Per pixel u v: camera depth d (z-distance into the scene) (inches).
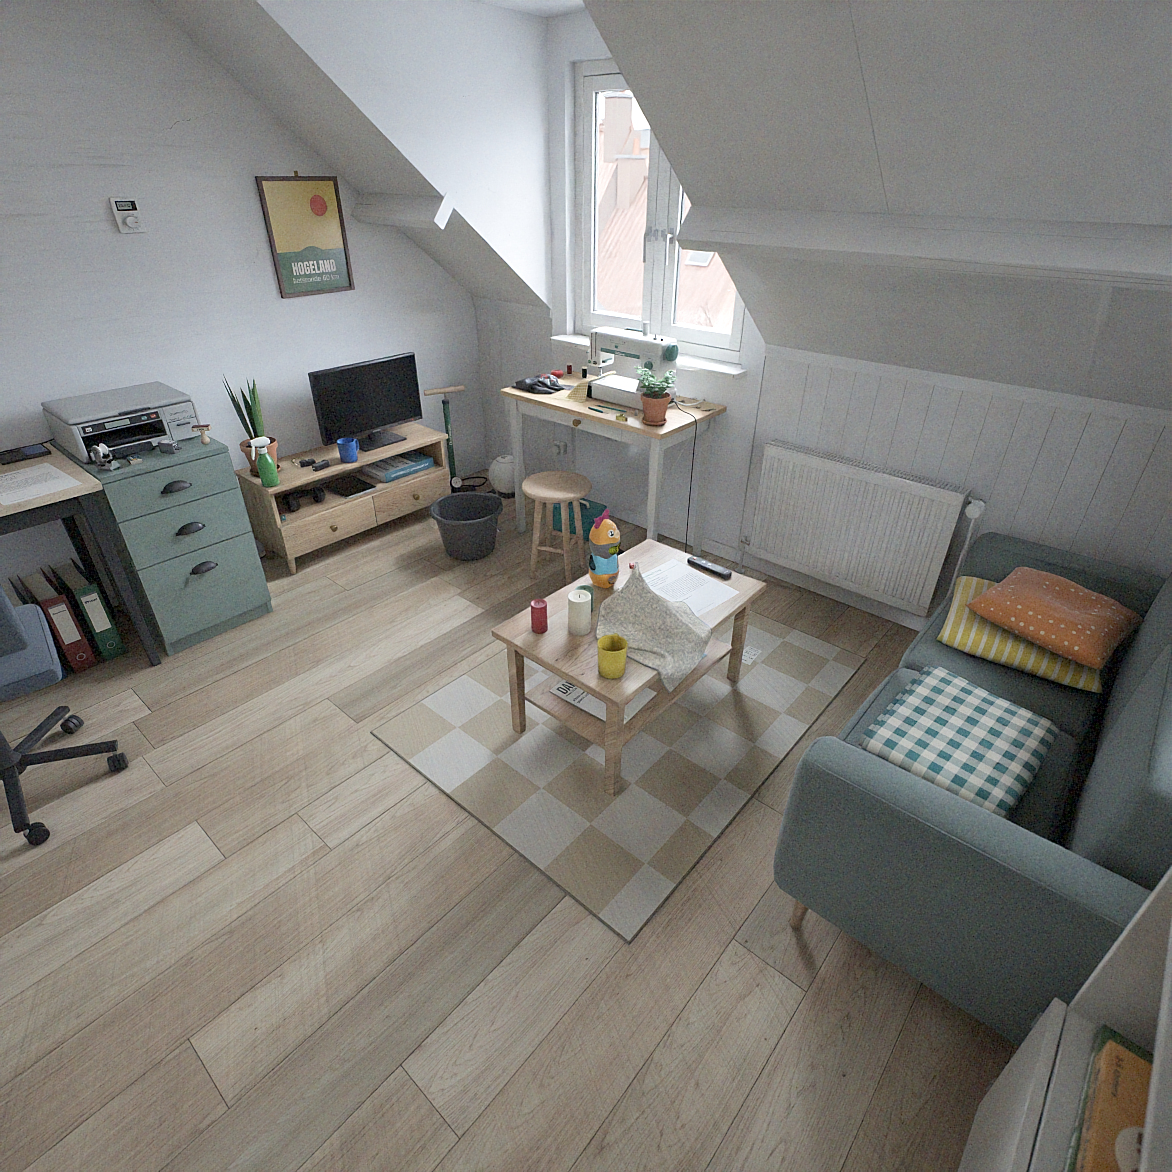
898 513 99.47
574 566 125.85
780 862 61.35
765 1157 50.44
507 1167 49.83
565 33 108.69
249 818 76.47
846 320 89.75
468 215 111.64
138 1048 56.40
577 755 84.75
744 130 65.42
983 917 48.65
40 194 88.78
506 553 129.97
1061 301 68.63
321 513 120.81
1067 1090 38.22
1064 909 44.50
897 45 50.46
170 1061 55.60
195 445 96.64
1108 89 46.80
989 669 73.37
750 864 71.82
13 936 64.57
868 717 67.36
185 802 78.36
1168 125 47.33
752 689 95.82
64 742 86.44
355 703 93.09
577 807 77.81
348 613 112.01
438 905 67.57
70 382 98.19
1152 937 36.72
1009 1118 40.35
